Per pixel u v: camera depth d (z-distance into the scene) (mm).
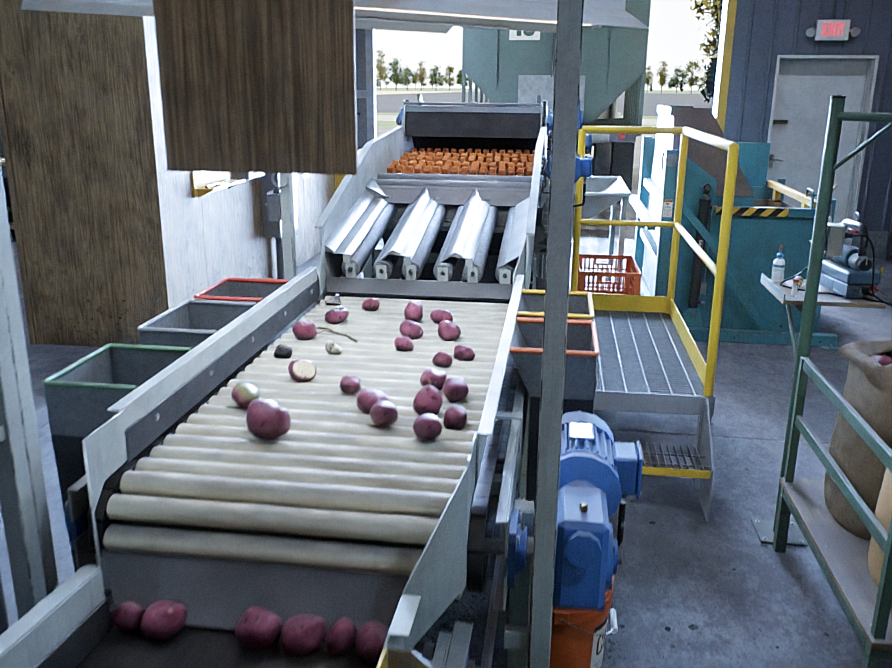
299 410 2041
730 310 6044
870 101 8499
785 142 8869
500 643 2680
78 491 1687
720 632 2744
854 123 8723
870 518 2327
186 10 1351
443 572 1480
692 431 4357
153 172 5272
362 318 2874
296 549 1589
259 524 1603
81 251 5493
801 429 2992
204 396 2110
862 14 8303
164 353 2111
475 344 2583
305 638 1431
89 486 1534
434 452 1813
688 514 3505
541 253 4001
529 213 3240
